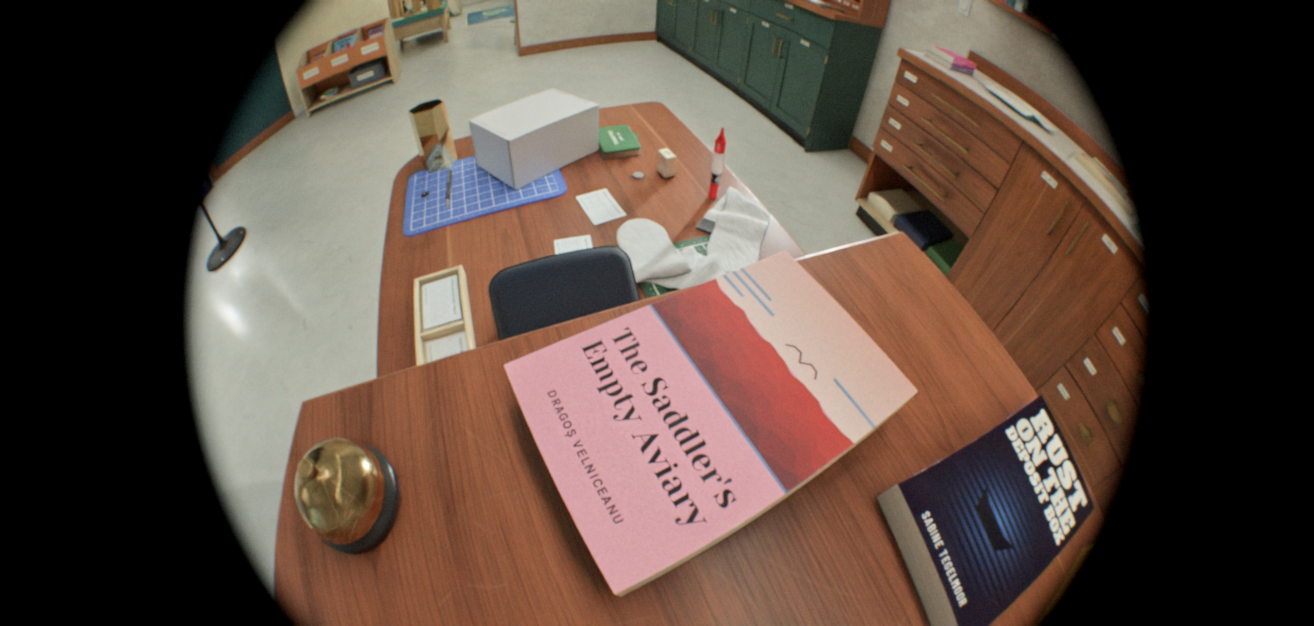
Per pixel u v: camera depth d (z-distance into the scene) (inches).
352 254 65.60
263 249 66.20
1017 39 44.65
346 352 52.80
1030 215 41.97
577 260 18.18
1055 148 36.15
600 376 10.20
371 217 72.31
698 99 108.86
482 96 108.48
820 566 9.22
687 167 31.01
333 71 105.03
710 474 8.84
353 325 55.91
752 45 95.41
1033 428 10.37
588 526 7.97
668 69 124.26
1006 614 7.62
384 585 7.92
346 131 99.29
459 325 20.09
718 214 26.52
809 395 10.16
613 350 10.68
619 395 9.91
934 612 7.83
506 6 208.09
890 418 11.94
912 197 78.18
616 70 121.83
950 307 15.08
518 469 10.46
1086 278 35.52
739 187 29.77
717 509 8.35
